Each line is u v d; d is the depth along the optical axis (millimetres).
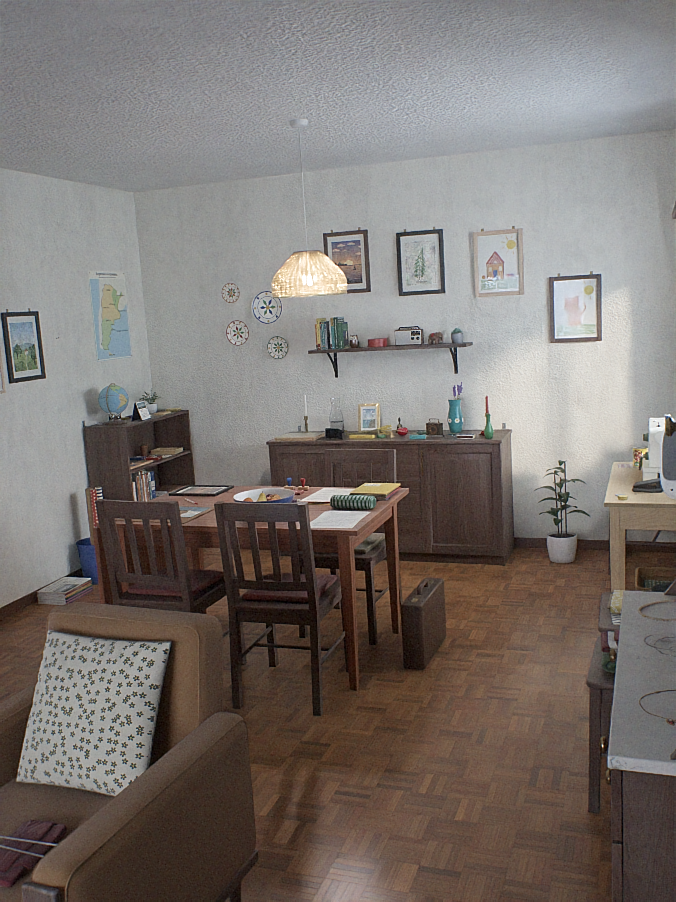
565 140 5407
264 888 2613
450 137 5074
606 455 5702
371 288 6028
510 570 5501
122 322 6358
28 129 4203
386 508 4125
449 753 3326
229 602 3771
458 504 5611
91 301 6007
